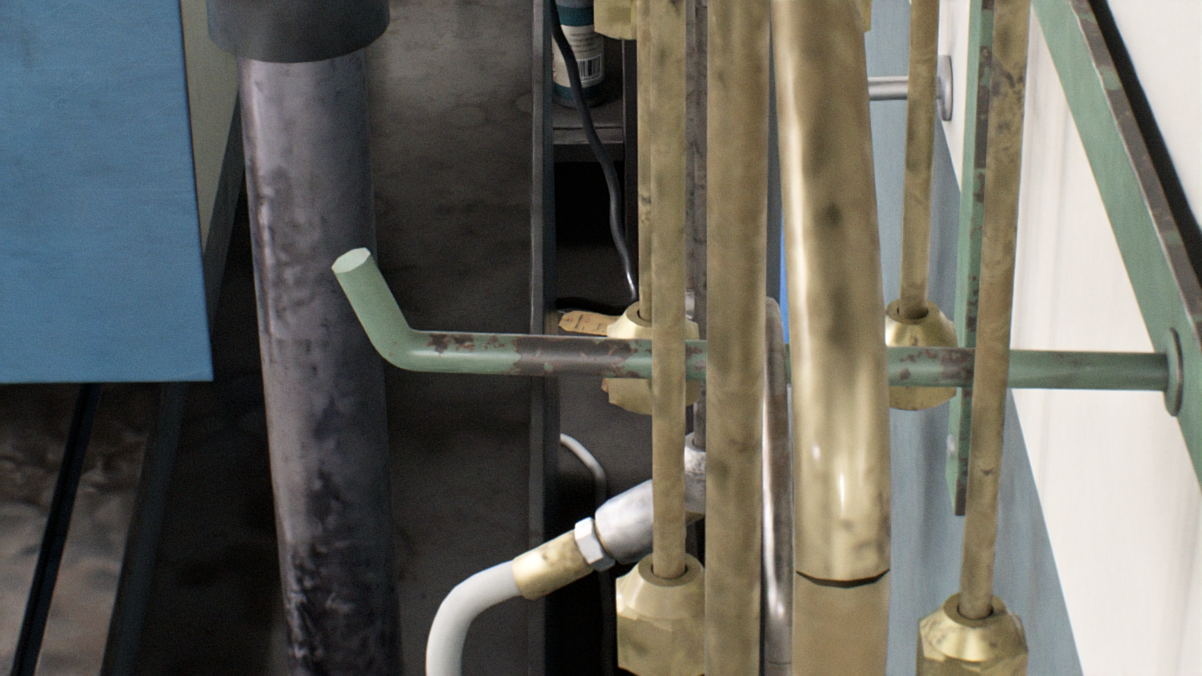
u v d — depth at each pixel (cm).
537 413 194.5
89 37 166.9
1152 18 62.8
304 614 156.3
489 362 55.3
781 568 52.7
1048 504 78.2
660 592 52.3
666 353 50.3
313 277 146.1
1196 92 58.5
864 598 17.3
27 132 169.6
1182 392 55.5
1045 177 78.0
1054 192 76.6
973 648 51.7
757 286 28.6
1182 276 56.3
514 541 186.4
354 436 151.0
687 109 89.7
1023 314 82.3
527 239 221.8
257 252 147.2
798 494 17.3
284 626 178.3
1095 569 70.9
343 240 145.8
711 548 30.1
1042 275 78.8
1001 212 48.2
